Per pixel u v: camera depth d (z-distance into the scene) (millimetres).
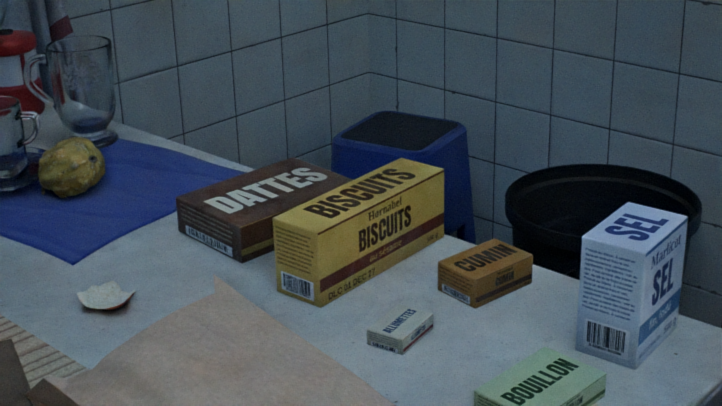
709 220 2204
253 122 2483
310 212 989
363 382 820
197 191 1134
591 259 860
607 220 885
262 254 1080
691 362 877
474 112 2543
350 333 935
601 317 872
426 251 1081
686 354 889
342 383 808
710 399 842
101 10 2104
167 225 1154
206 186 1147
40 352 914
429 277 1029
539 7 2329
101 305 984
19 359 904
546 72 2369
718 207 2180
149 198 1222
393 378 868
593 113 2318
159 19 2213
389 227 1031
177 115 2312
